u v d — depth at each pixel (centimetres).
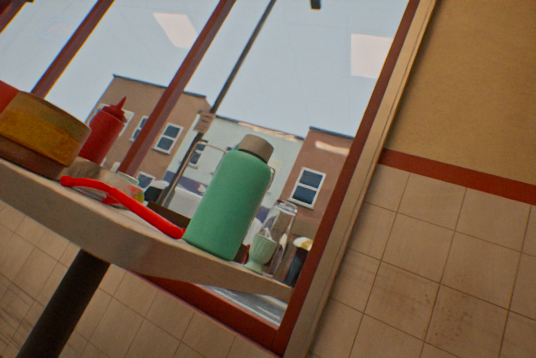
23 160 34.3
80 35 187.3
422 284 81.8
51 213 22.4
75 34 186.4
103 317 103.5
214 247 42.1
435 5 114.6
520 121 90.7
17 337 109.8
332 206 102.6
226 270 34.0
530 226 80.1
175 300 98.9
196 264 27.7
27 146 34.0
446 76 102.6
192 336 93.1
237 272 37.2
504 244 80.2
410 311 80.3
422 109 100.5
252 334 94.3
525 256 78.0
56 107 35.5
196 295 103.8
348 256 89.6
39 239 124.3
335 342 82.3
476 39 104.7
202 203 45.0
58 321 50.8
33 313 111.7
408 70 100.1
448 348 75.2
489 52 101.6
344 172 105.9
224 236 42.7
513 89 94.8
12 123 33.9
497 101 94.8
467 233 83.5
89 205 23.3
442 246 83.9
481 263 80.0
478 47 103.4
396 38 121.0
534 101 91.8
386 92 99.3
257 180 45.5
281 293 62.3
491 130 92.0
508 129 90.8
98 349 99.8
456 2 112.6
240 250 71.8
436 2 115.0
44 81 177.5
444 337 76.3
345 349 81.0
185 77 149.2
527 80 94.7
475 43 104.2
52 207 22.6
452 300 78.7
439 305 79.1
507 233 80.9
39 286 115.5
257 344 90.7
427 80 103.9
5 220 133.6
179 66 150.2
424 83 103.8
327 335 83.4
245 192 44.4
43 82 177.2
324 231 100.2
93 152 58.4
